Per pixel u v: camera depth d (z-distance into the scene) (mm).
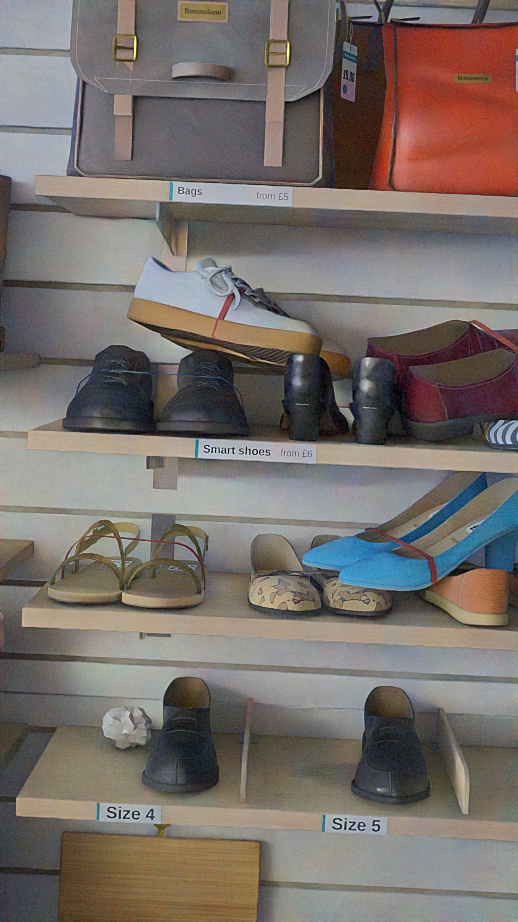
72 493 1828
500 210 1492
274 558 1781
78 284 1815
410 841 1864
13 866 1875
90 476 1825
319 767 1719
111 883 1845
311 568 1754
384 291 1799
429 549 1659
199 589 1597
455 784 1643
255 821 1556
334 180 1539
